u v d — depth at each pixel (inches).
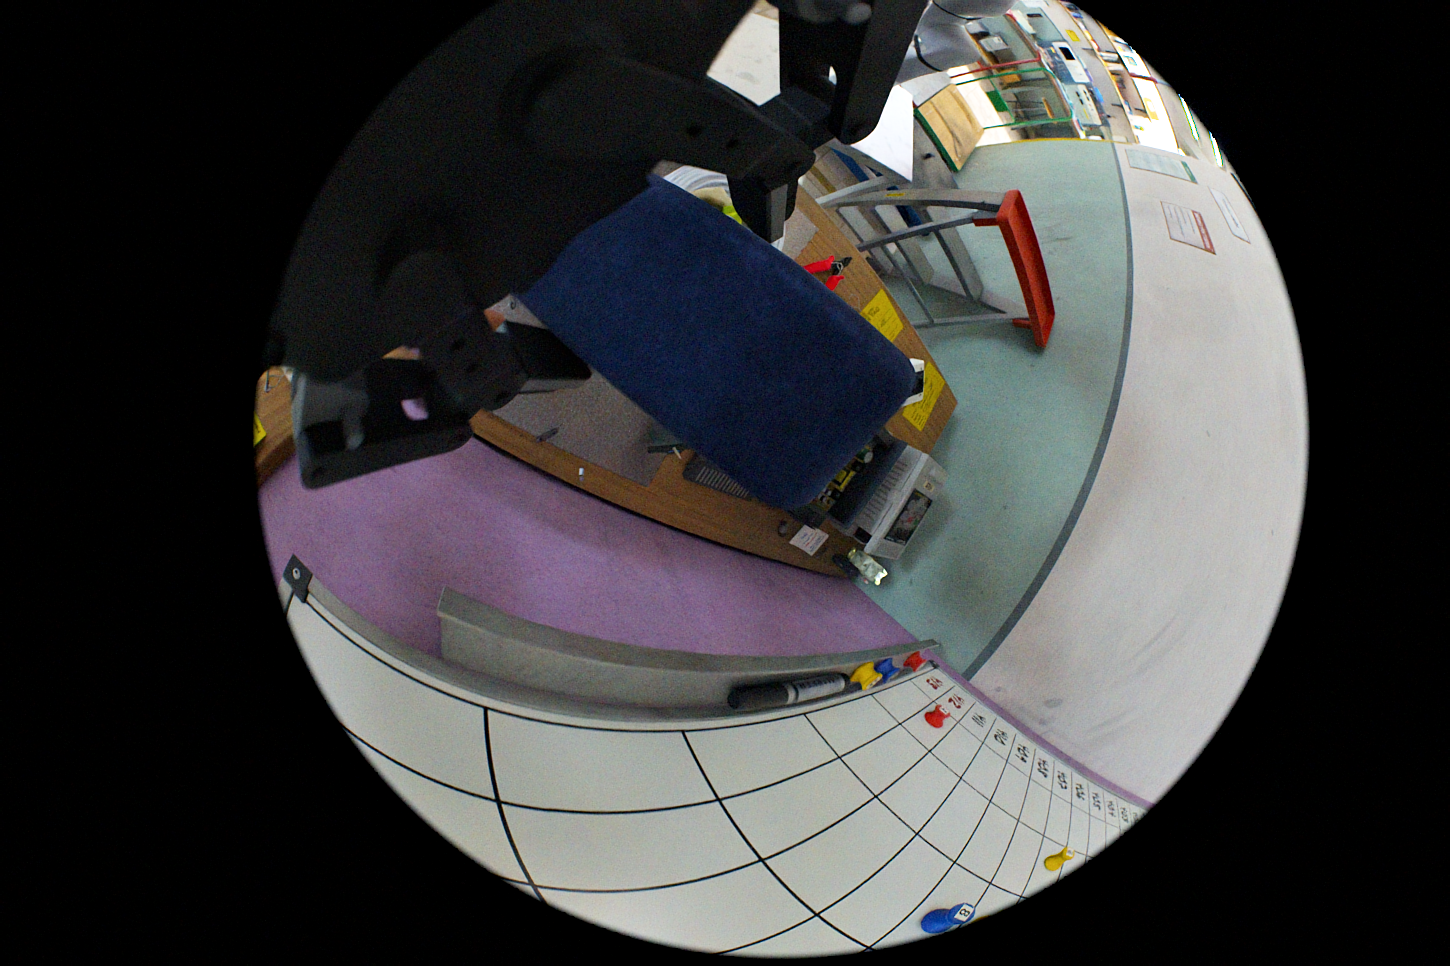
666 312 3.16
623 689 5.35
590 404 13.77
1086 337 23.20
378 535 3.59
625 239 2.91
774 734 7.15
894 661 13.43
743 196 3.18
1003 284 33.58
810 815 4.22
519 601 6.71
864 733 8.67
